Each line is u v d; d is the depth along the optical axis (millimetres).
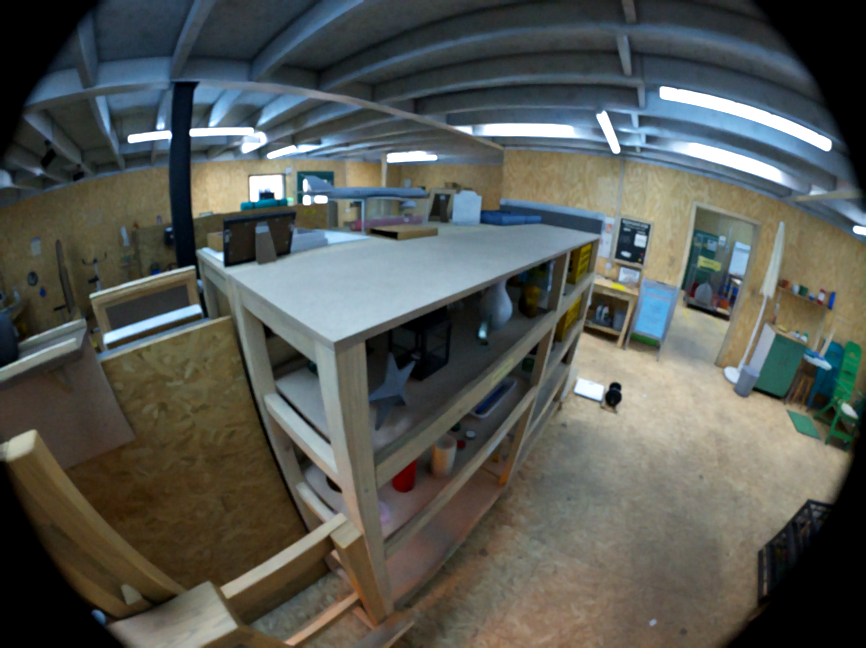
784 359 1923
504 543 1300
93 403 321
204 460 557
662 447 1835
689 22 497
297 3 884
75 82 541
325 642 730
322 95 1958
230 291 559
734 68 670
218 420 580
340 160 6906
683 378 2737
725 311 4672
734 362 2743
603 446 1944
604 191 3507
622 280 3604
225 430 598
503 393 1227
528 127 3152
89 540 77
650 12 582
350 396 352
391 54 1420
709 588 672
